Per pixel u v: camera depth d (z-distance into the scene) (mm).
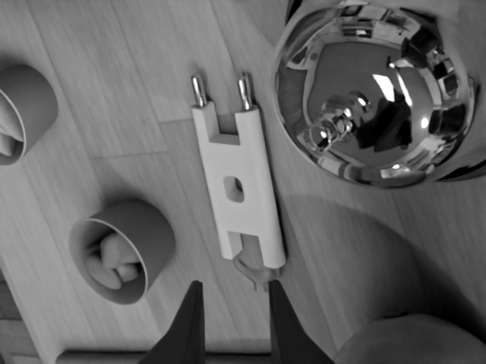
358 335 339
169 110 391
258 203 372
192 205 406
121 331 472
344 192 355
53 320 504
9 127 413
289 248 383
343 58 275
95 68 407
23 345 1868
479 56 272
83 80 415
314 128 273
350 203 356
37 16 416
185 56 374
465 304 344
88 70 410
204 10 360
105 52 400
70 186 450
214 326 429
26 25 422
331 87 280
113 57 398
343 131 276
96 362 481
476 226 328
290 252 384
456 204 329
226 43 360
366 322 375
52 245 477
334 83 279
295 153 362
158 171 410
